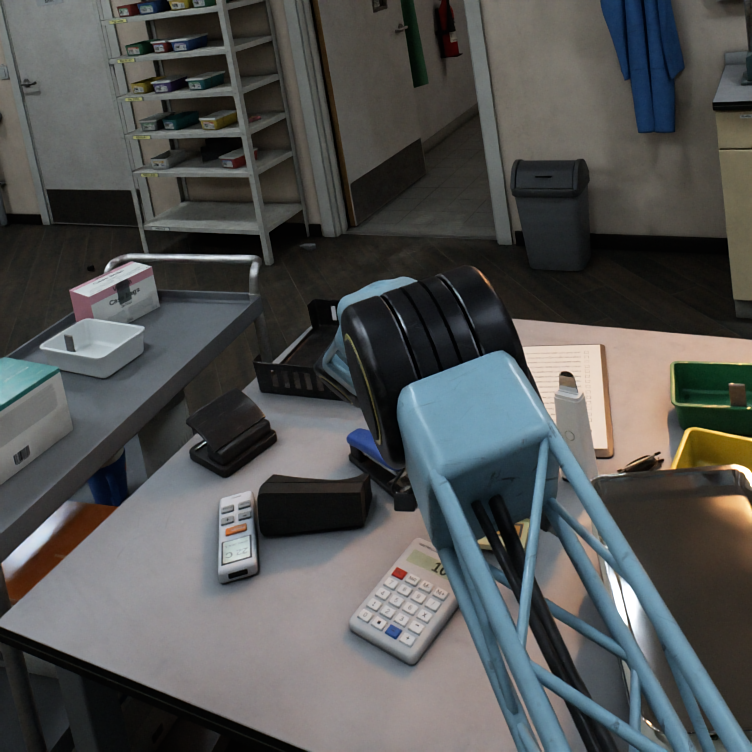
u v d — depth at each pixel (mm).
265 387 1497
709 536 900
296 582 1039
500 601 408
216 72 4364
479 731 810
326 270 4037
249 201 4722
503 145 3915
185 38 4235
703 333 2928
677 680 395
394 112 5047
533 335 1557
